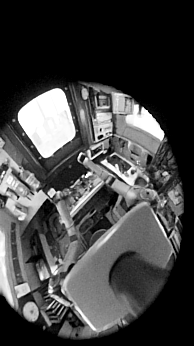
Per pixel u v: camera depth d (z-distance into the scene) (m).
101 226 1.417
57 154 0.538
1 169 0.202
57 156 0.553
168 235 0.290
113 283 0.064
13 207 0.420
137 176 0.619
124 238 0.100
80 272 0.102
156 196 0.114
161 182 0.267
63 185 0.801
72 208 0.780
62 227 1.075
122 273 0.055
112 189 0.422
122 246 0.096
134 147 0.701
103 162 0.849
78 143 0.582
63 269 0.205
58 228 1.147
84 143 0.589
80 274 0.101
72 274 0.105
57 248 1.049
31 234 1.010
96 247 0.114
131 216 0.107
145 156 0.434
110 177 0.408
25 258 0.647
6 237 0.300
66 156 0.615
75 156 0.629
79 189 0.842
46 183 0.636
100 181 0.792
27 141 0.273
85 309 0.067
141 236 0.087
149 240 0.077
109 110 0.347
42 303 0.331
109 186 0.421
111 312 0.051
